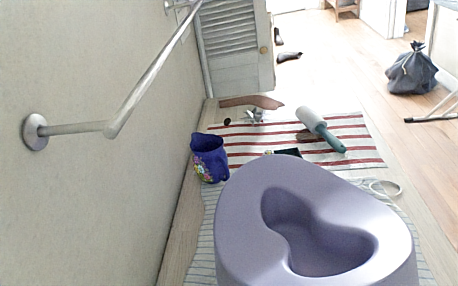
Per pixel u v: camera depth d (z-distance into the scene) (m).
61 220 0.427
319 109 1.172
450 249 0.625
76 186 0.466
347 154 0.926
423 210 0.712
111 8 0.632
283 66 3.836
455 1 1.710
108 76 0.593
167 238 0.823
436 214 1.673
